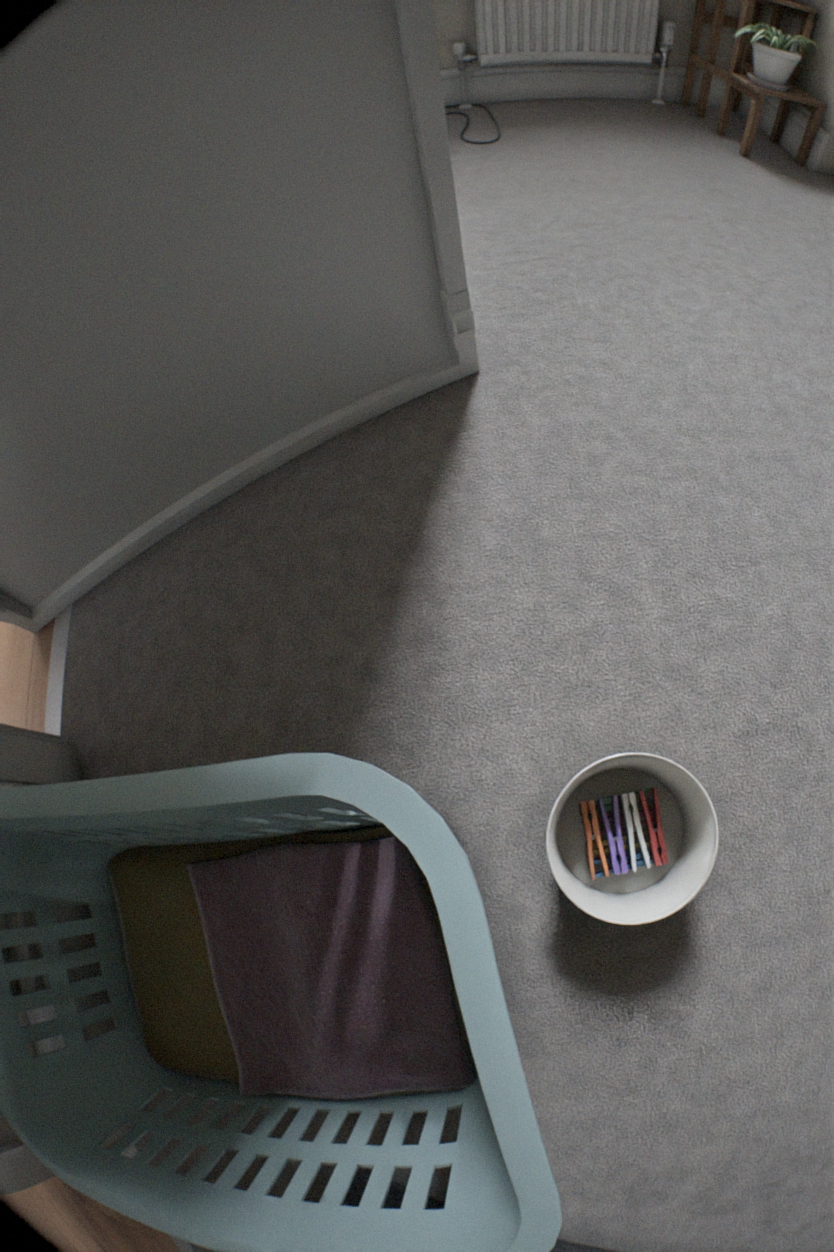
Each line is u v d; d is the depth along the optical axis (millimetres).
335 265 403
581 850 443
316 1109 312
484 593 524
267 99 225
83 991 300
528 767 470
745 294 693
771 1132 340
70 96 117
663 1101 361
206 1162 209
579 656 504
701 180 837
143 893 397
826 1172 311
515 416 598
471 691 493
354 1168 238
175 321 352
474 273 698
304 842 412
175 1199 152
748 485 570
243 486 568
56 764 416
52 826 257
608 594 525
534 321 657
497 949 415
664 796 459
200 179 254
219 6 128
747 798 460
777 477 575
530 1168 174
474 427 593
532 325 654
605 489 565
